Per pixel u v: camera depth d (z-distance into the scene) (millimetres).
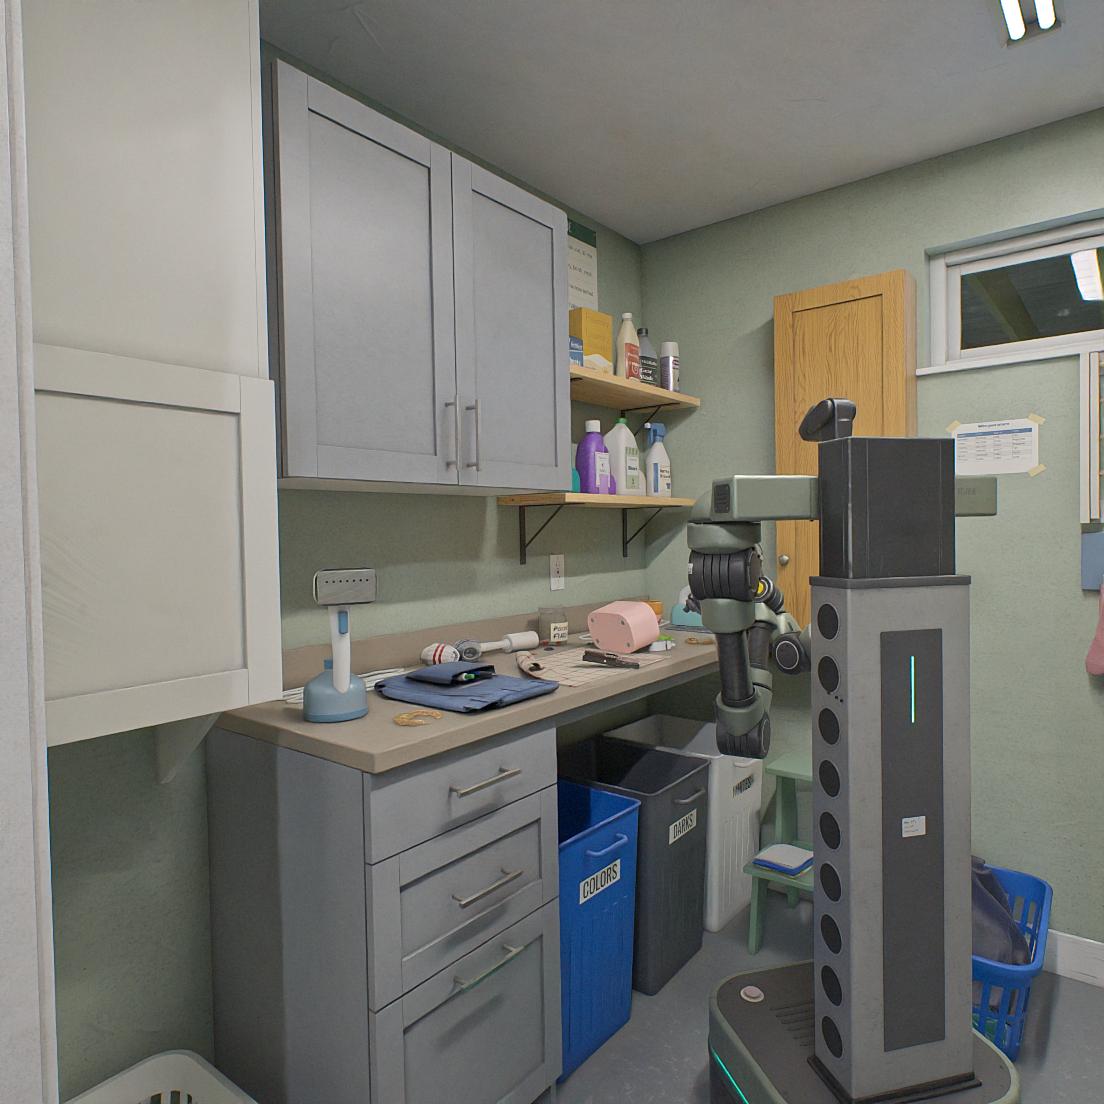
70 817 1327
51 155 993
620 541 2721
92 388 1014
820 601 1319
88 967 1349
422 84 1791
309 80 1356
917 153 2169
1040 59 1739
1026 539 2077
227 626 1171
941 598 1285
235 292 1194
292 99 1329
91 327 1031
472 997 1372
